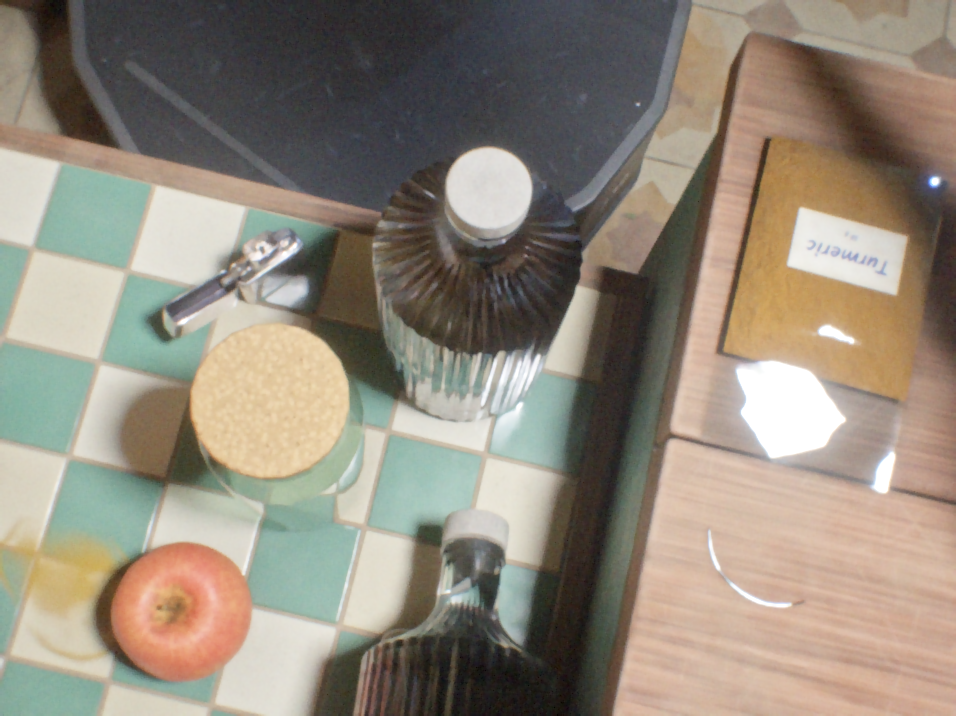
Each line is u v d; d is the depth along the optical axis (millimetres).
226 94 1194
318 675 642
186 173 701
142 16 1208
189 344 678
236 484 662
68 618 642
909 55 1526
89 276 684
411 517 663
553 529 666
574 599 658
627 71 1223
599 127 1208
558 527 666
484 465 673
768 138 573
